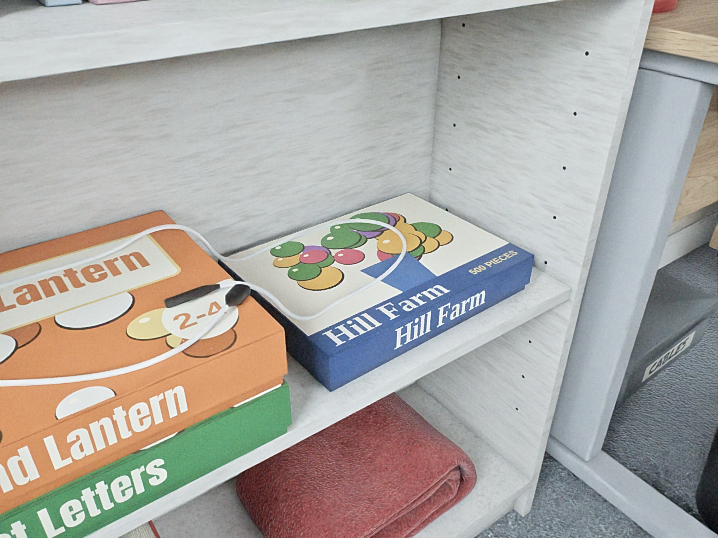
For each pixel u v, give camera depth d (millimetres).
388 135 828
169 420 465
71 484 438
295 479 844
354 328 607
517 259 718
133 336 484
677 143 737
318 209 812
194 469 502
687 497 1026
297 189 777
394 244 747
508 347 892
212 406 485
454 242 752
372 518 791
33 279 552
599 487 1012
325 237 761
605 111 648
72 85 570
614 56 621
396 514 827
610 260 867
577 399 1004
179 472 494
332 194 815
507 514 997
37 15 359
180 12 369
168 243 608
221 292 536
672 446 1118
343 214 842
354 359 597
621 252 848
